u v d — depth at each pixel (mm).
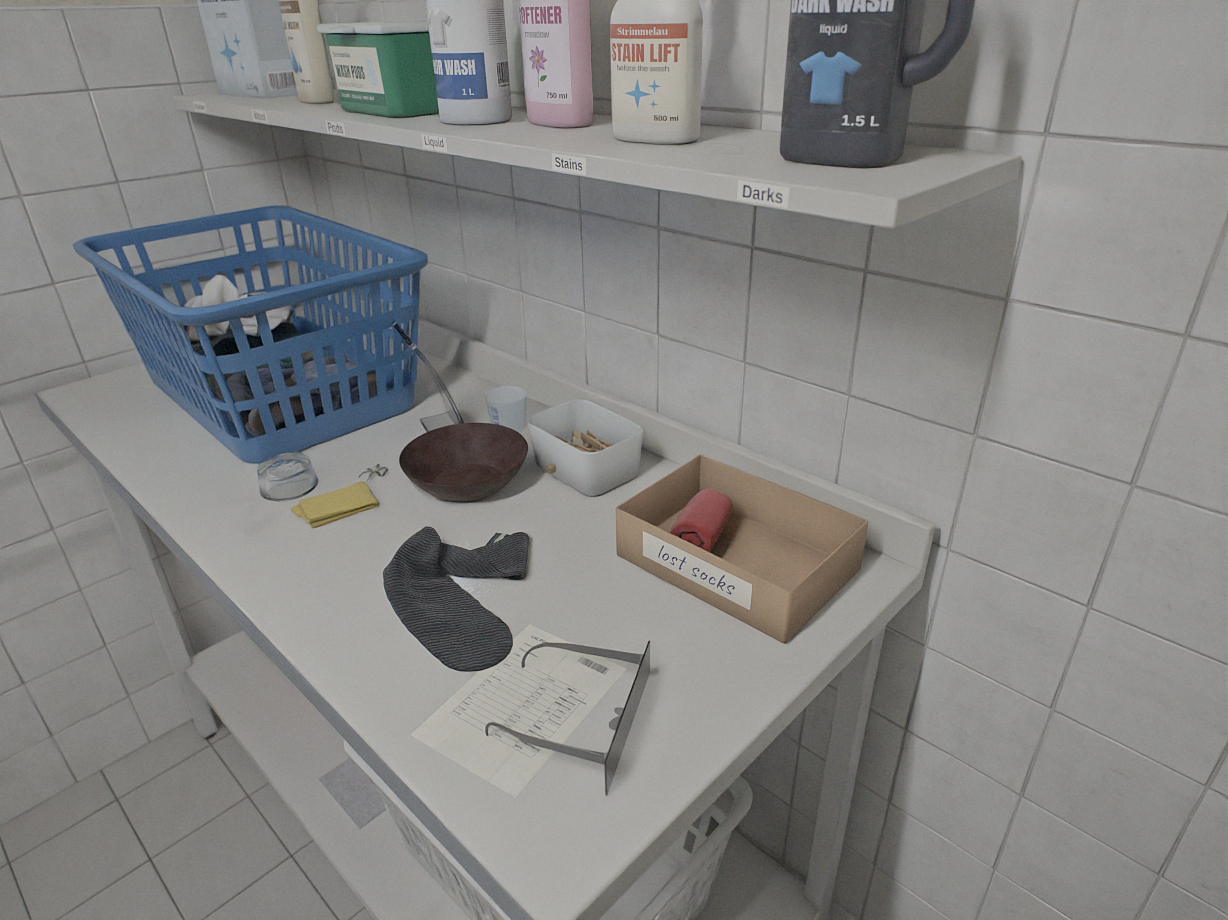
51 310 1435
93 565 1636
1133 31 637
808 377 983
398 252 1265
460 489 1030
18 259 1375
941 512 923
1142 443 745
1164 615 789
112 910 1515
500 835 645
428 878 1325
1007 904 1075
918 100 771
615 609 883
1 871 1589
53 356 1461
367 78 1061
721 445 1083
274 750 1561
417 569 932
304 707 1656
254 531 1031
